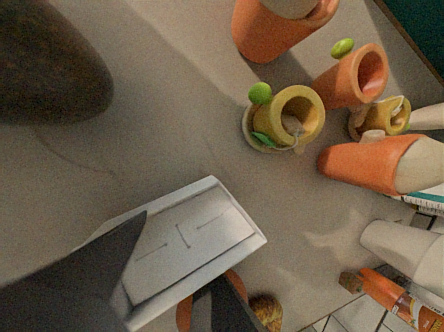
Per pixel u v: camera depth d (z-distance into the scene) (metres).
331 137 0.165
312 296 0.247
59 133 0.077
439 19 0.186
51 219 0.084
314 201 0.182
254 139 0.113
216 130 0.110
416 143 0.099
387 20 0.155
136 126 0.090
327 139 0.163
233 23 0.088
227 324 0.063
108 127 0.084
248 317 0.062
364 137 0.120
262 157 0.134
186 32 0.088
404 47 0.178
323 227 0.206
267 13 0.068
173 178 0.106
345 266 0.271
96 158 0.086
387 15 0.153
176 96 0.094
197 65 0.095
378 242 0.237
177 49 0.088
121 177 0.093
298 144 0.098
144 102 0.088
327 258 0.234
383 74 0.114
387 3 0.177
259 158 0.132
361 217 0.247
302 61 0.125
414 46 0.186
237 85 0.108
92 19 0.072
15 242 0.081
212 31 0.093
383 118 0.139
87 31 0.072
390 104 0.136
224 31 0.096
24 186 0.077
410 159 0.096
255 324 0.060
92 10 0.071
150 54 0.084
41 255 0.087
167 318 0.135
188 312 0.098
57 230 0.087
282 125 0.096
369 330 0.407
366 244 0.255
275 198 0.153
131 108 0.086
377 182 0.110
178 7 0.084
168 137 0.098
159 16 0.081
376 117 0.144
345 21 0.133
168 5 0.082
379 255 0.238
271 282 0.188
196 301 0.075
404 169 0.098
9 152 0.072
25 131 0.072
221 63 0.100
